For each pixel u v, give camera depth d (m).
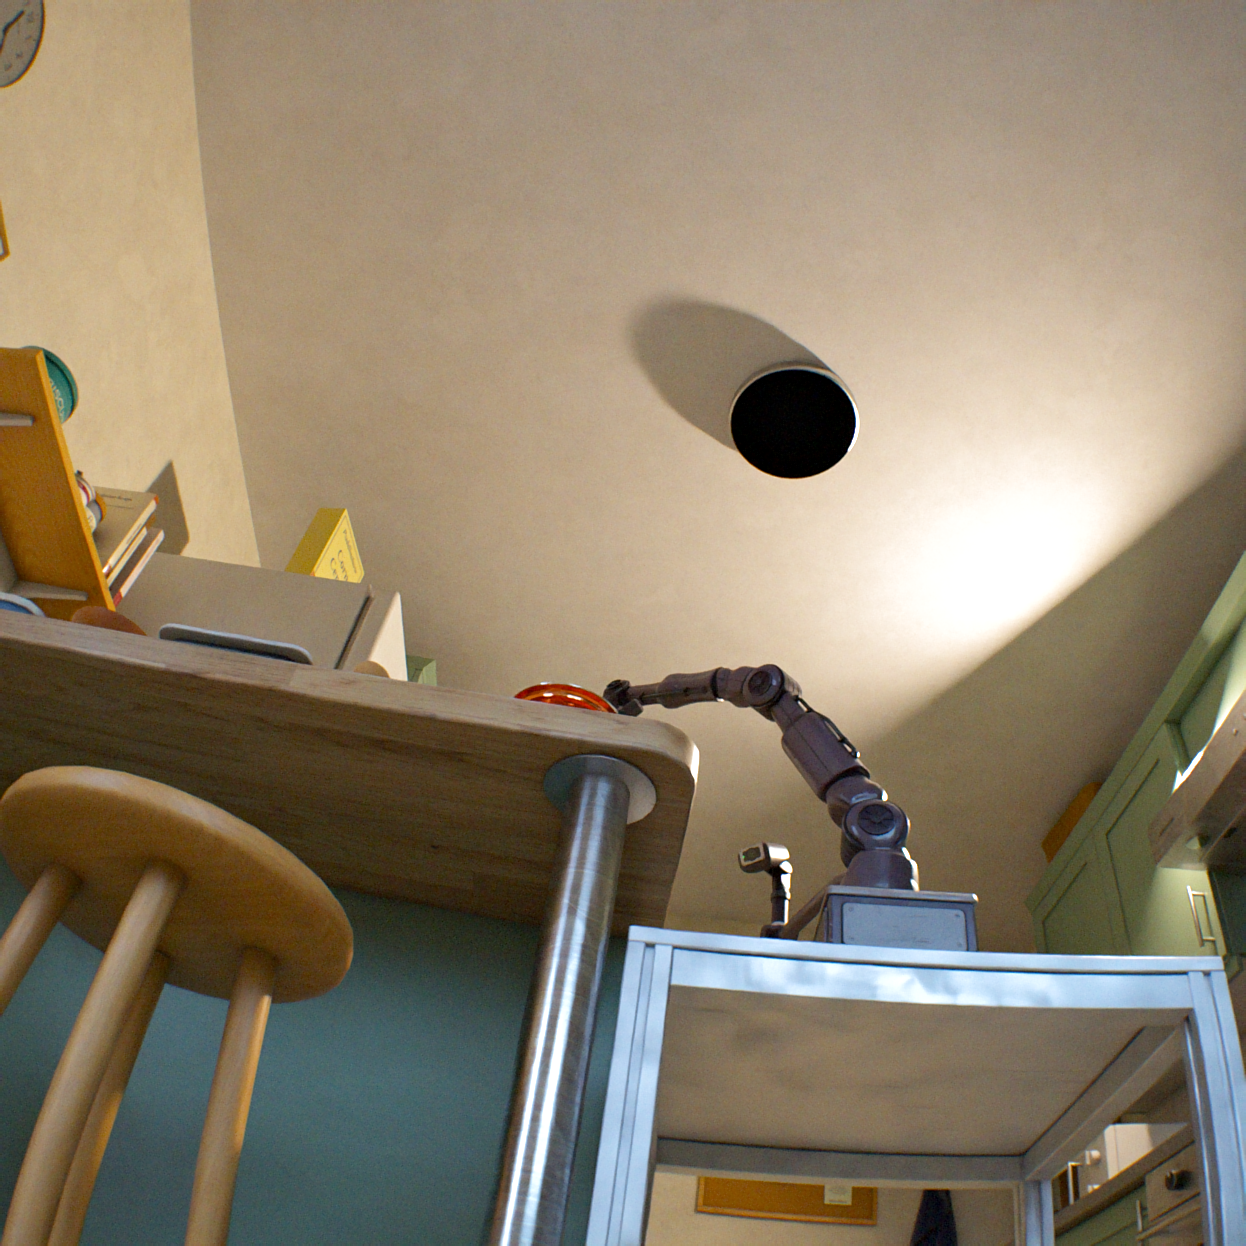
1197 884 2.251
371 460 2.649
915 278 2.155
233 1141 0.639
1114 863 2.741
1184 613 2.686
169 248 2.075
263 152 2.098
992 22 1.764
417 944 1.131
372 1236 0.877
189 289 2.211
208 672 0.943
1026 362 2.254
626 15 1.846
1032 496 2.496
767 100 1.934
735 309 2.258
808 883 3.733
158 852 0.669
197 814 0.653
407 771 0.997
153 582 2.024
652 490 2.619
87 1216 0.825
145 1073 0.963
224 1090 0.661
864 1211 3.112
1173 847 2.163
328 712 0.950
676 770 0.948
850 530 2.634
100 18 1.555
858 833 1.235
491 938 1.149
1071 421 2.340
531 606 2.938
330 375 2.483
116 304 1.906
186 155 2.047
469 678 3.173
